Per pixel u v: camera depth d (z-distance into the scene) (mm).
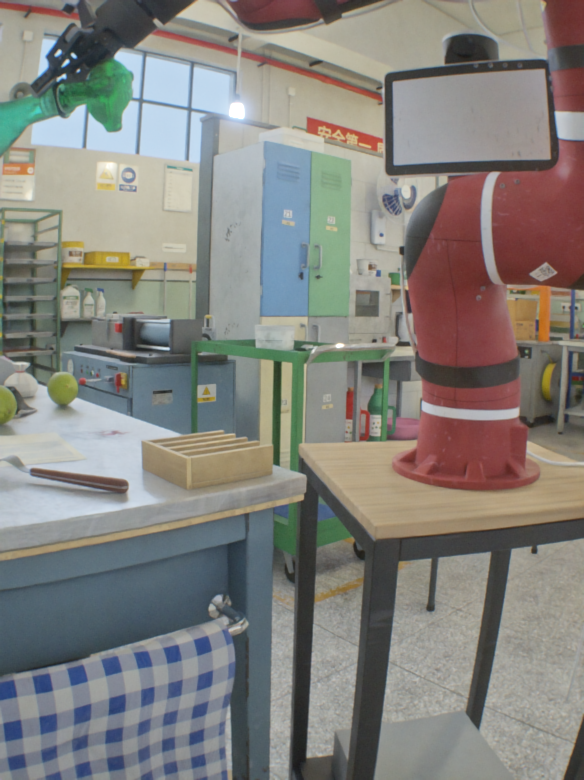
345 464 888
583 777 762
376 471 851
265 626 739
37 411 1083
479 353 781
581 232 615
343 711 1468
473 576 2308
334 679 1624
